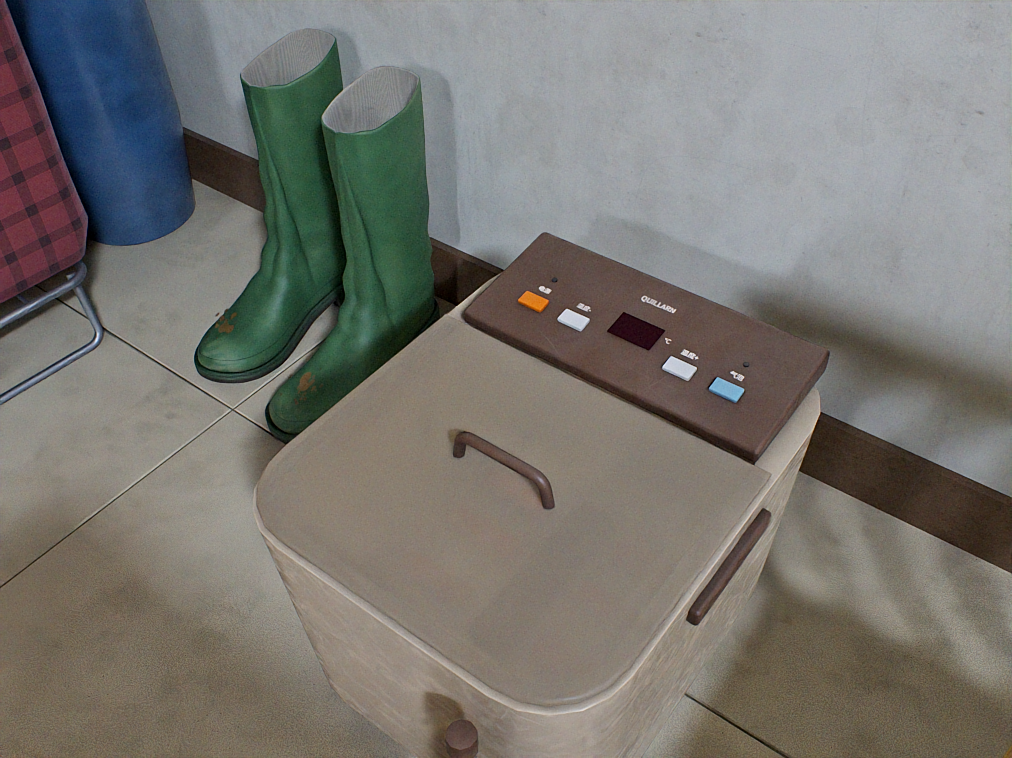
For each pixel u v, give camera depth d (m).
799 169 0.919
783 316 1.032
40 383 1.279
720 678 0.949
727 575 0.741
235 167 1.521
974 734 0.900
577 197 1.119
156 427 1.215
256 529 1.096
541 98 1.067
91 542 1.090
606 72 0.993
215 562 1.065
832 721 0.913
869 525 1.075
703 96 0.939
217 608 1.023
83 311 1.384
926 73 0.795
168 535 1.094
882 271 0.927
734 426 0.798
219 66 1.412
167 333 1.344
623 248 1.120
